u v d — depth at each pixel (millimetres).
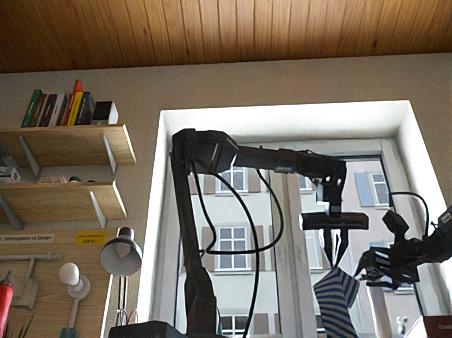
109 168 2005
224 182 738
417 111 2089
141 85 2321
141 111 2207
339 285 921
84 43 2293
